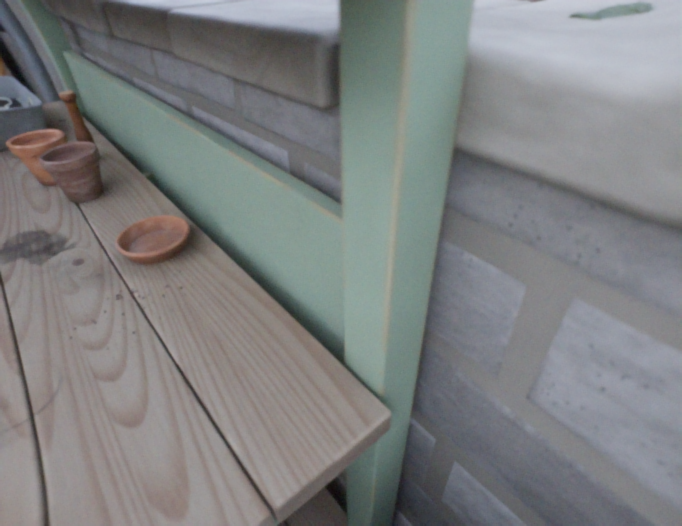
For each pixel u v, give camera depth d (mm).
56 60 1119
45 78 1302
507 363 348
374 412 363
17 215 665
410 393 428
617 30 267
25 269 545
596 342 270
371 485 504
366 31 215
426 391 462
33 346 434
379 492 527
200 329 449
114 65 954
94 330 452
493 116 238
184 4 552
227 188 546
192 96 652
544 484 370
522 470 387
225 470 325
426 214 283
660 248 219
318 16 390
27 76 2926
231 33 404
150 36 606
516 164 241
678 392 243
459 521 536
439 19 204
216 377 398
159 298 492
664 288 225
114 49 886
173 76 670
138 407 373
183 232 586
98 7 736
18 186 753
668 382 244
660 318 234
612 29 272
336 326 458
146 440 346
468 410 416
